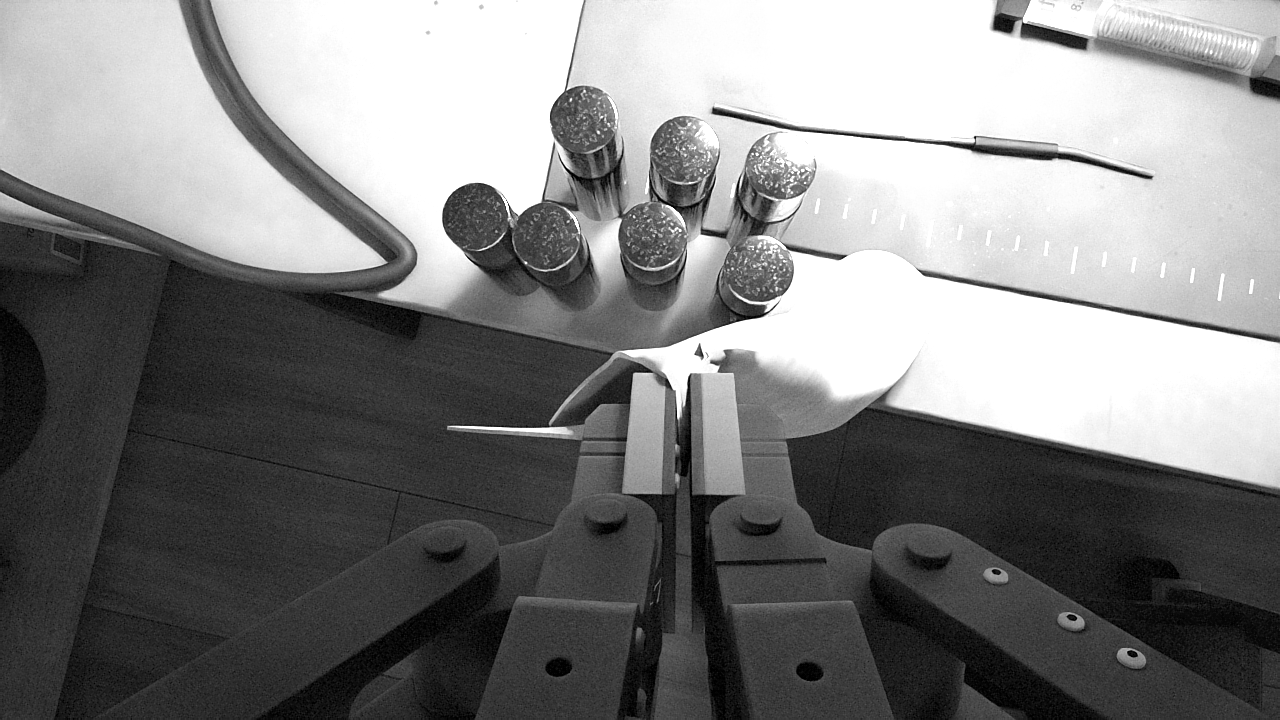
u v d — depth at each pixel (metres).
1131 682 0.096
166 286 1.131
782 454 0.144
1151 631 0.846
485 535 0.120
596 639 0.096
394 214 0.369
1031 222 0.357
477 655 0.117
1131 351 0.355
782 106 0.364
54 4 0.381
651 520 0.122
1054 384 0.355
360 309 0.899
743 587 0.110
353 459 1.105
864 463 1.084
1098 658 0.099
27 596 1.025
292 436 1.110
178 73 0.377
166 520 1.107
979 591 0.109
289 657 0.102
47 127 0.377
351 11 0.377
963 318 0.358
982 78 0.362
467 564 0.115
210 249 0.371
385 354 1.114
